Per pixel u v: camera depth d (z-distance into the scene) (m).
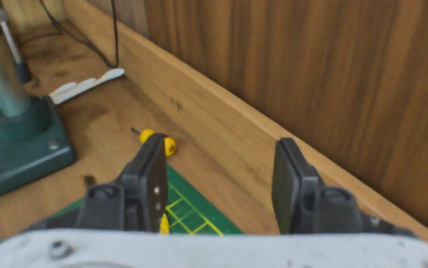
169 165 0.442
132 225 0.091
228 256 0.052
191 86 0.414
